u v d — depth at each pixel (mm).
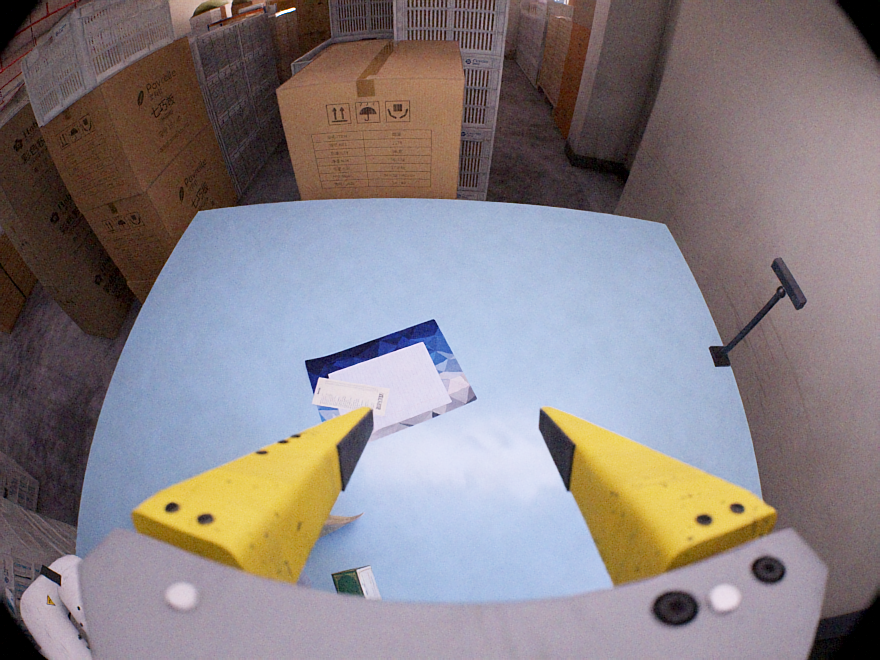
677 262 949
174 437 606
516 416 673
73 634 114
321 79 799
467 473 609
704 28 852
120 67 636
